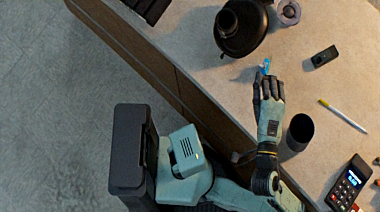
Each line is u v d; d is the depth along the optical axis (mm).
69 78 2925
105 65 2851
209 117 2070
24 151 2952
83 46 2928
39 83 2997
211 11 1629
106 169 2737
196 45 1631
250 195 1636
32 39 3073
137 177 1470
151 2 1684
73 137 2848
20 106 3018
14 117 3020
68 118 2881
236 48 1503
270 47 1524
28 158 2934
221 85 1573
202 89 1615
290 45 1496
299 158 1428
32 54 3053
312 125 1346
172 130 2629
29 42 3077
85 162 2792
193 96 2047
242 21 1502
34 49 3054
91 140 2802
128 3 1714
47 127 2923
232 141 2022
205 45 1618
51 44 3014
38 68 3018
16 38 3120
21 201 2901
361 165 1292
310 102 1440
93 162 2774
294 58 1484
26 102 3007
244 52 1501
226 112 1565
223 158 2320
